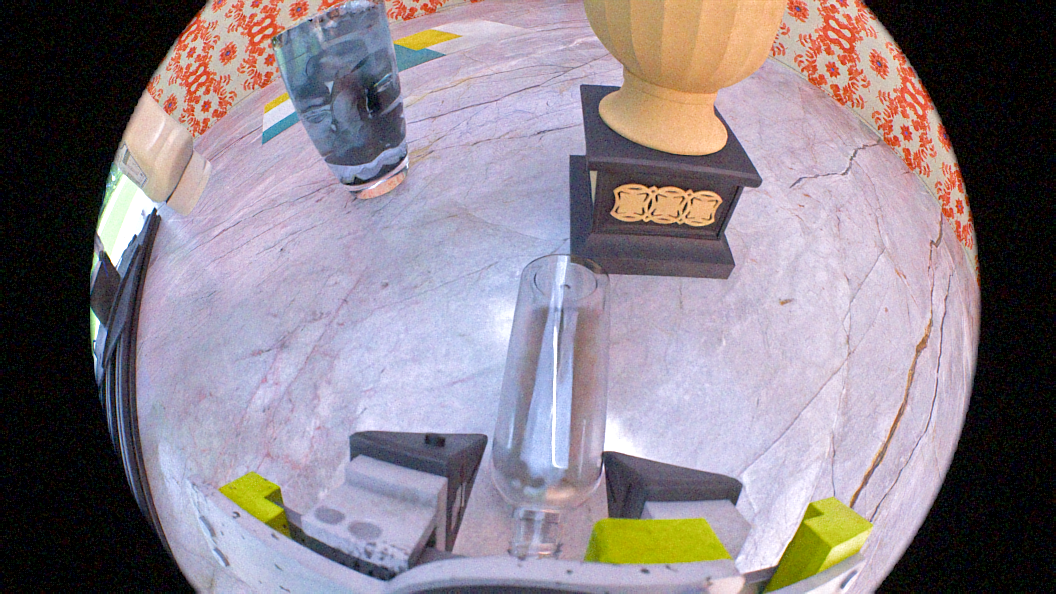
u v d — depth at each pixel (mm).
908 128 272
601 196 167
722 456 141
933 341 151
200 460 134
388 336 182
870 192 253
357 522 54
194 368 170
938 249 212
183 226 272
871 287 186
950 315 160
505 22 532
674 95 128
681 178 153
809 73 434
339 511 55
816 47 373
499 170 253
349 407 161
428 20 622
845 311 177
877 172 282
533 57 394
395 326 185
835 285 188
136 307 197
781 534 114
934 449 100
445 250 213
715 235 181
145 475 106
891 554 69
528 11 594
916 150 280
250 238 237
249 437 148
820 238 212
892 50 175
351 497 61
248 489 60
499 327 183
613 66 373
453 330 183
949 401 114
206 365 172
